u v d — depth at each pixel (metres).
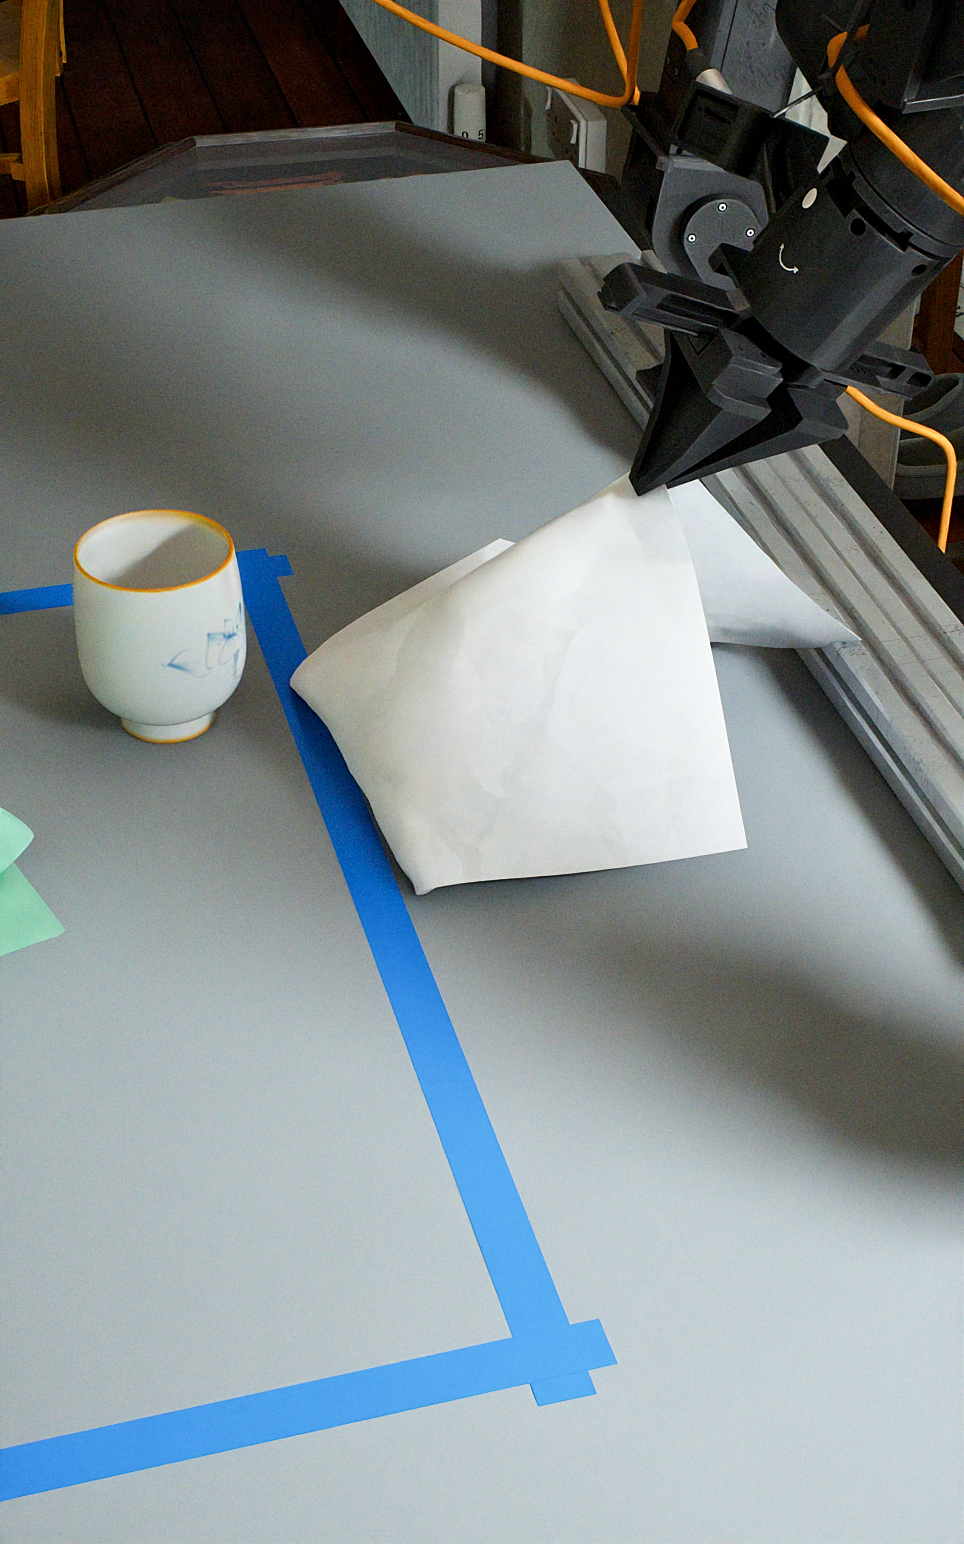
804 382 0.898
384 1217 0.806
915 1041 0.875
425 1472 0.723
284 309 1.361
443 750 0.954
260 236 1.441
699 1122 0.841
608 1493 0.717
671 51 1.104
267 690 1.056
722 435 0.915
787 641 1.045
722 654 1.078
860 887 0.946
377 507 1.183
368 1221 0.804
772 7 1.059
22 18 2.652
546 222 1.457
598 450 1.229
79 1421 0.738
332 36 4.113
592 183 2.612
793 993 0.896
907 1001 0.892
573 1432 0.735
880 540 1.099
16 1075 0.861
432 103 3.256
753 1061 0.866
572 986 0.899
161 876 0.951
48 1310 0.773
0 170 3.032
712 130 0.922
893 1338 0.764
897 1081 0.858
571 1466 0.725
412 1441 0.732
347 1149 0.831
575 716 0.955
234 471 1.212
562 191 1.495
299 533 1.163
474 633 0.969
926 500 2.759
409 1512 0.711
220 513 1.179
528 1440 0.732
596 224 1.455
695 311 0.888
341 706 0.991
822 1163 0.826
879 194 0.850
